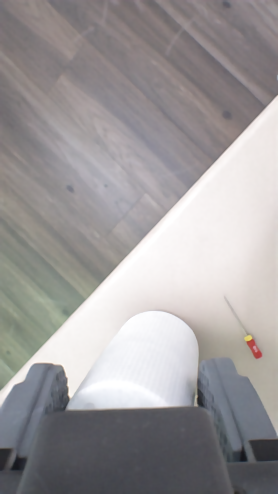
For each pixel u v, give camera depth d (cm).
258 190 17.6
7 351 122.4
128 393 12.3
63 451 6.1
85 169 107.6
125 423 6.7
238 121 97.8
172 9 96.4
